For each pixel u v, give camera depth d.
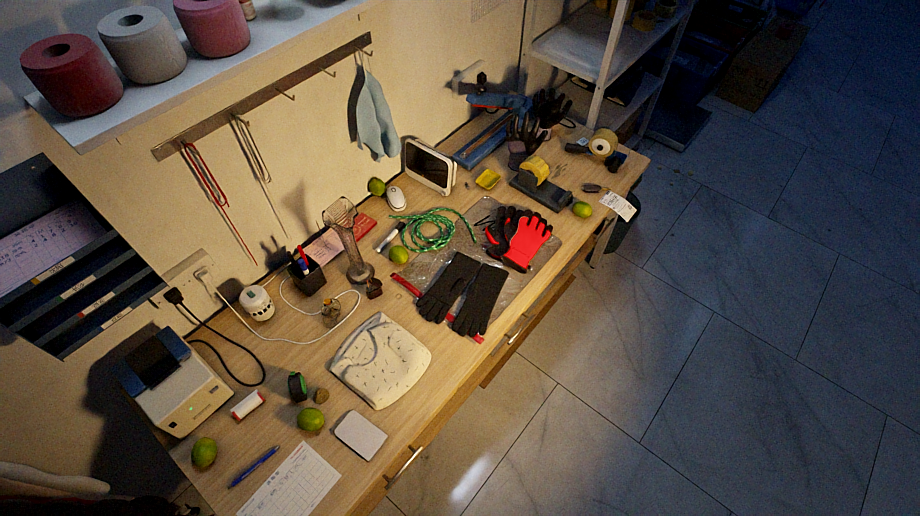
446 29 1.573
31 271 0.824
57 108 0.743
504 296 1.464
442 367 1.321
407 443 1.202
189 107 1.030
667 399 2.037
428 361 1.325
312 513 1.097
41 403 1.118
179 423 1.140
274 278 1.485
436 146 1.907
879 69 3.643
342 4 0.998
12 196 0.852
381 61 1.416
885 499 1.811
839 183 2.864
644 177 2.854
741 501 1.801
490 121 1.972
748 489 1.827
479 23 1.698
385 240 1.564
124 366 1.146
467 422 1.961
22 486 0.908
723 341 2.208
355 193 1.654
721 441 1.935
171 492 1.722
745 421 1.986
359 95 1.353
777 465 1.882
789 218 2.682
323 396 1.248
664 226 2.625
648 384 2.075
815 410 2.019
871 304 2.347
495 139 1.845
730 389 2.069
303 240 1.567
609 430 1.953
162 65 0.800
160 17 0.780
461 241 1.589
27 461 1.170
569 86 2.522
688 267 2.460
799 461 1.892
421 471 1.843
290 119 1.264
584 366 2.120
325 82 1.291
